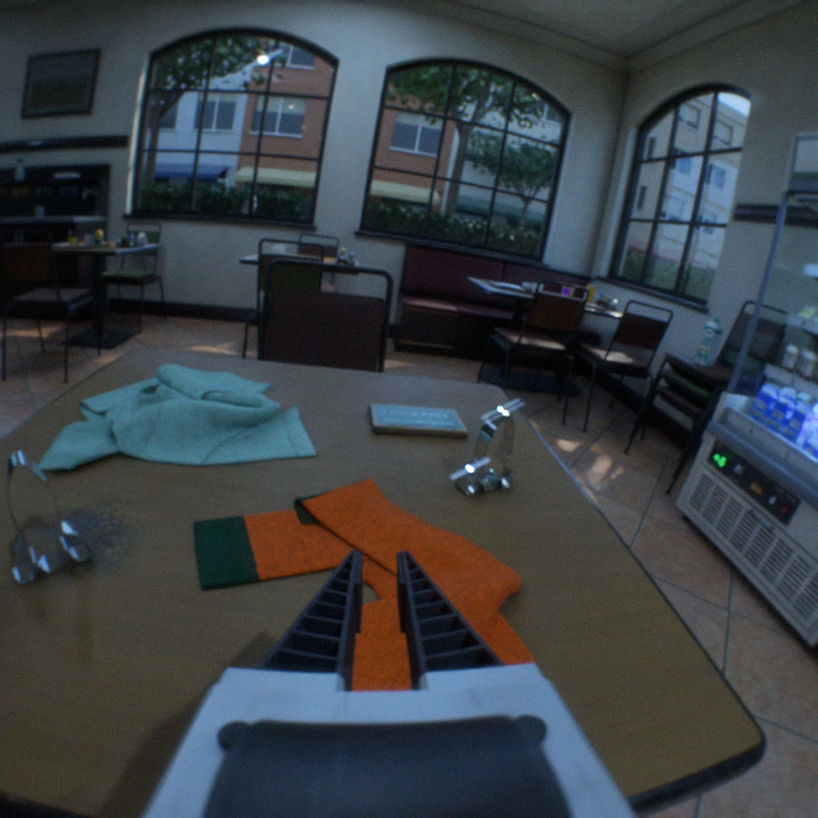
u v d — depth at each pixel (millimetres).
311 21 2827
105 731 165
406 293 3900
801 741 742
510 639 292
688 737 216
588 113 3456
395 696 66
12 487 316
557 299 2415
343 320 1138
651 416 3026
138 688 197
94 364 2337
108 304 3489
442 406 715
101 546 292
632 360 2756
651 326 2465
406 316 3524
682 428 2690
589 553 407
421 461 533
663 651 291
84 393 525
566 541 422
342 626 112
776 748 737
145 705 189
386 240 3713
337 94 3137
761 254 2075
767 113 1894
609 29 2743
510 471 504
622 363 2657
